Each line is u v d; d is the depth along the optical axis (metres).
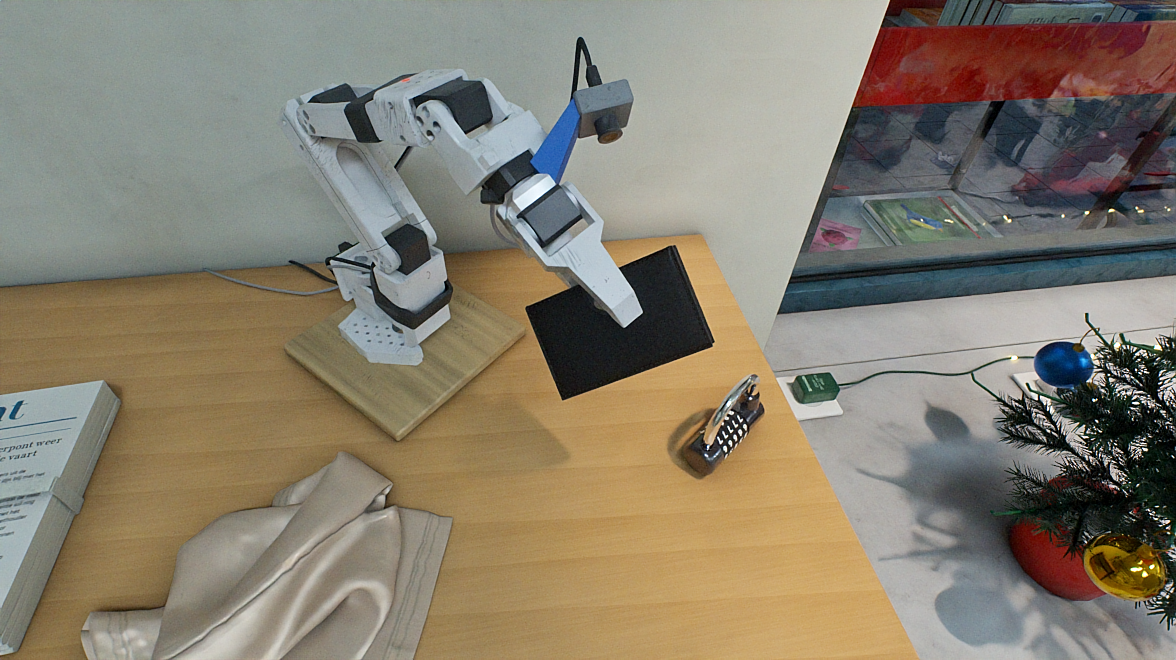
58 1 0.471
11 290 0.628
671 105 0.623
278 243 0.659
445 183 0.642
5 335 0.582
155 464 0.485
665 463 0.503
